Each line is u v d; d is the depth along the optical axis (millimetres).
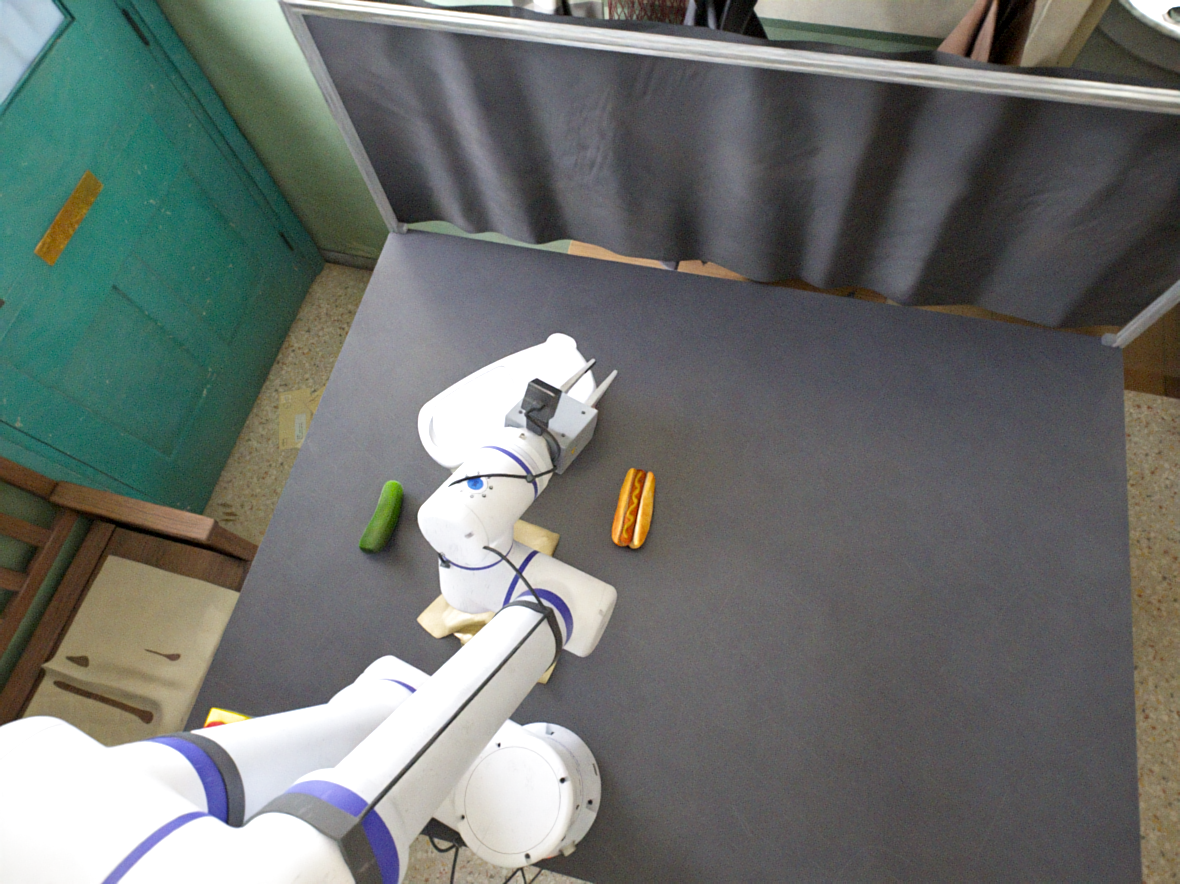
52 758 480
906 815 1167
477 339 1558
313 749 711
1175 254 1270
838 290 2069
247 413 2526
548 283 1601
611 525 1381
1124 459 1369
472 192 1551
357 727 815
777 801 1186
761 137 1226
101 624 1829
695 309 1553
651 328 1541
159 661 1781
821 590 1311
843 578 1317
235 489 2440
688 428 1448
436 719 649
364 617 1343
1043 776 1177
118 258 1877
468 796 958
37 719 509
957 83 1026
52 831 442
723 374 1489
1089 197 1183
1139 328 1398
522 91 1275
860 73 1044
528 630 827
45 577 1810
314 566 1387
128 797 473
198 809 497
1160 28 1825
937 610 1285
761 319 1533
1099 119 1063
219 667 1325
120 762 506
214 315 2271
